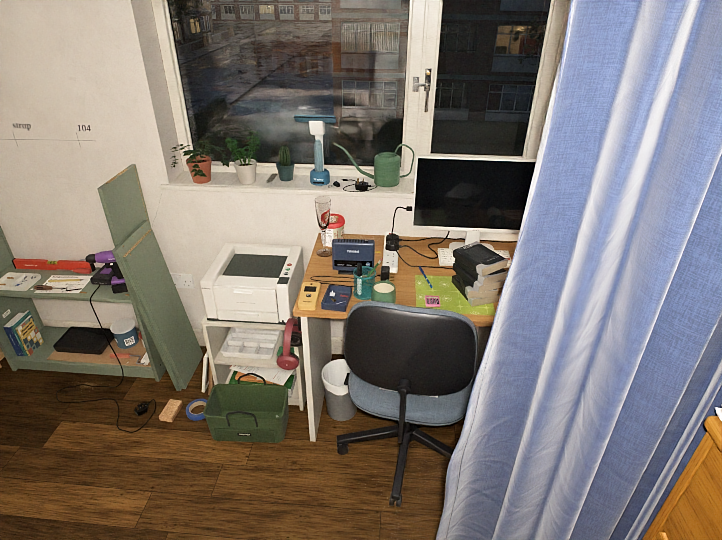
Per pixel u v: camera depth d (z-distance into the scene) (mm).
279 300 1936
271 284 1946
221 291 1933
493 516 1052
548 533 876
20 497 1867
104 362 2404
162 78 2041
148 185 2167
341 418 2194
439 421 1649
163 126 2074
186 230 2277
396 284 1839
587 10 493
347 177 2226
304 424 2190
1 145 2120
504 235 2156
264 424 2029
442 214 1950
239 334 2267
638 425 736
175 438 2118
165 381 2412
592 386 718
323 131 2015
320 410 2220
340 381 2262
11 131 2080
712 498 670
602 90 548
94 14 1801
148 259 2135
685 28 464
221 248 2315
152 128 2023
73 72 1924
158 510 1832
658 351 670
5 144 2116
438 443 1975
